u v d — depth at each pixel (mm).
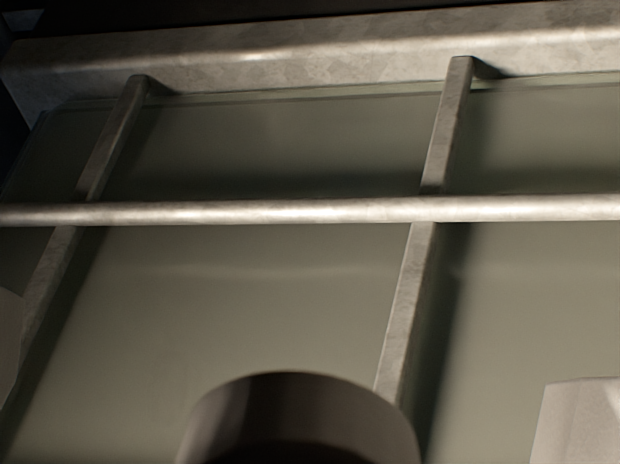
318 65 836
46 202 793
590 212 667
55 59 903
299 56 835
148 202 764
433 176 728
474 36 791
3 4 1608
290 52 836
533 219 682
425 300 677
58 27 942
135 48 885
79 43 909
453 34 798
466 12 809
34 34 946
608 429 118
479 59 799
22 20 1603
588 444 122
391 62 819
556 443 132
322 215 721
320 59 832
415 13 824
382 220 712
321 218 722
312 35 838
